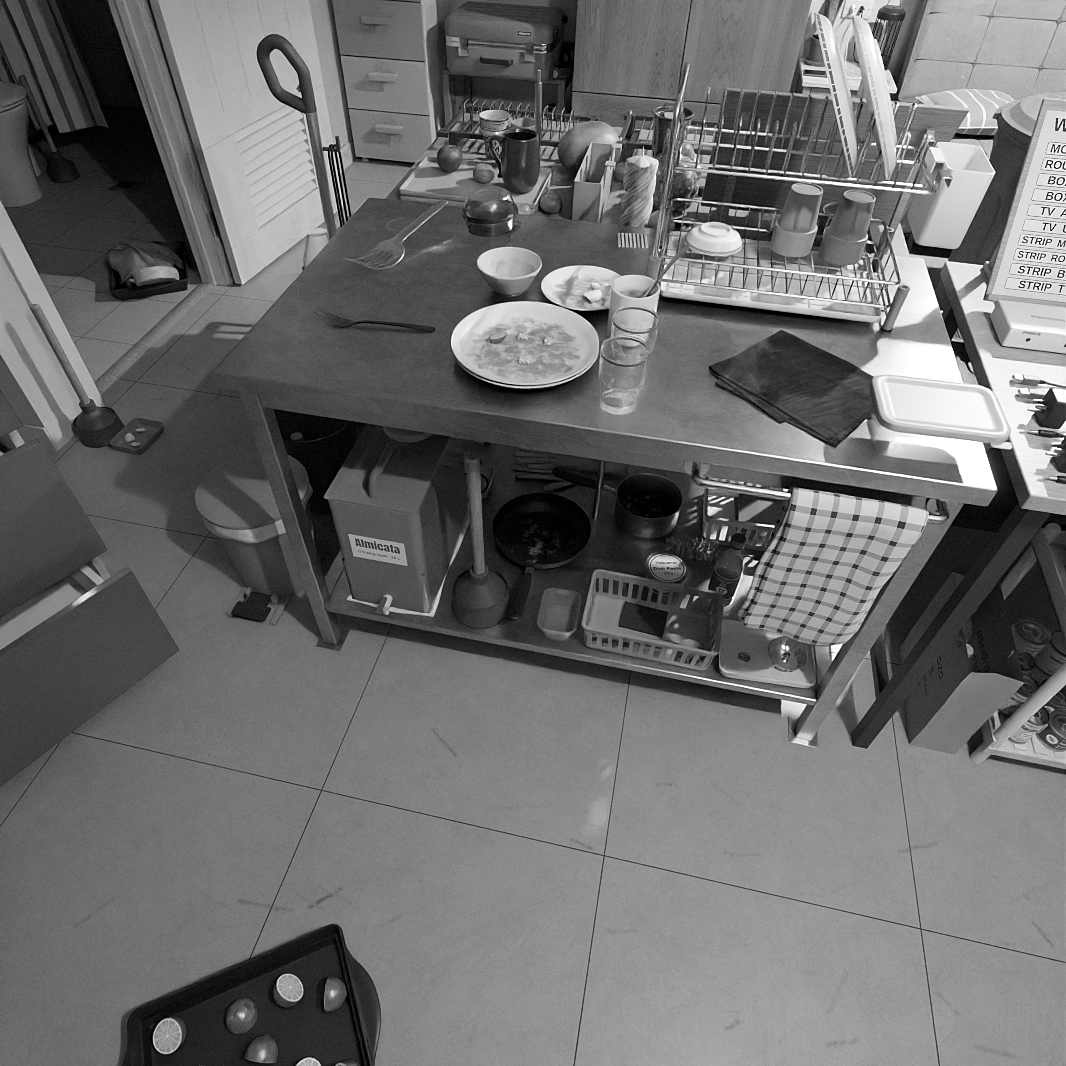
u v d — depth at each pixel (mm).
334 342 1234
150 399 2415
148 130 4095
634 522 1766
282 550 1729
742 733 1621
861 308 1299
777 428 1093
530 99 3844
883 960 1319
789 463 1052
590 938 1336
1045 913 1376
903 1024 1252
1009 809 1512
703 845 1453
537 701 1668
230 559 1946
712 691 1693
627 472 1941
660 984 1288
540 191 1723
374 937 1332
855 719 1649
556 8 3389
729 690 1695
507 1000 1268
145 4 2258
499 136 1666
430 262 1431
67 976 1283
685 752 1588
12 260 1955
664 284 1348
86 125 3533
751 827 1479
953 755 1592
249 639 1772
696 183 1638
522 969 1301
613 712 1652
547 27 3195
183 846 1437
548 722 1632
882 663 1559
